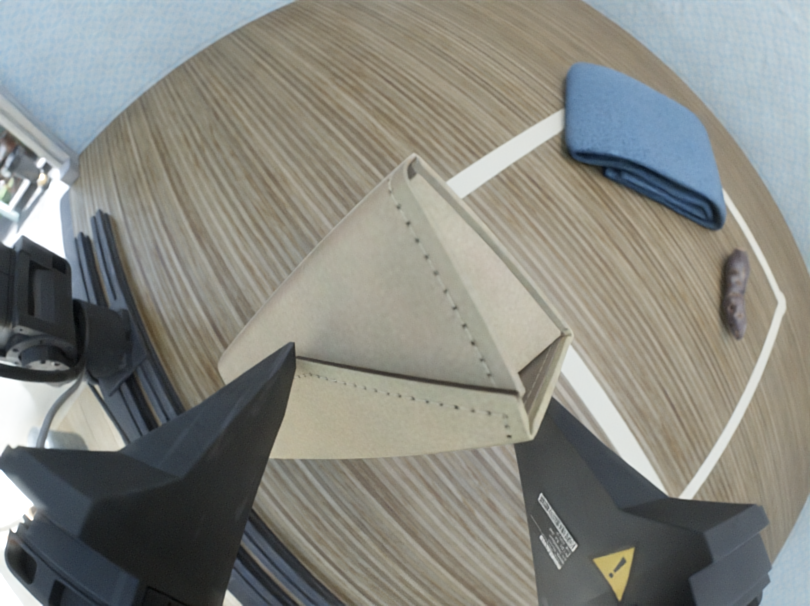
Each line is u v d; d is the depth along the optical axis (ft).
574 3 1.279
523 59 1.096
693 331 0.880
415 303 0.234
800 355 0.869
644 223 0.952
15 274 0.309
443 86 1.039
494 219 0.931
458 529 0.760
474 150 0.980
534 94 1.049
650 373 0.850
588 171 0.982
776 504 0.708
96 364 0.608
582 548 0.183
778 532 0.662
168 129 1.002
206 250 0.898
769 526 0.683
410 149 0.974
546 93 1.054
